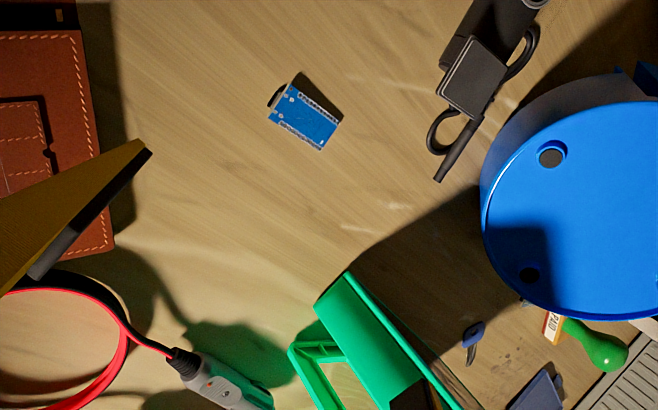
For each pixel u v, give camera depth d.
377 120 0.260
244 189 0.241
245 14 0.202
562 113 0.254
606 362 0.411
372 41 0.236
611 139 0.252
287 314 0.296
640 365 0.591
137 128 0.203
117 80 0.191
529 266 0.296
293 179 0.252
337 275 0.301
